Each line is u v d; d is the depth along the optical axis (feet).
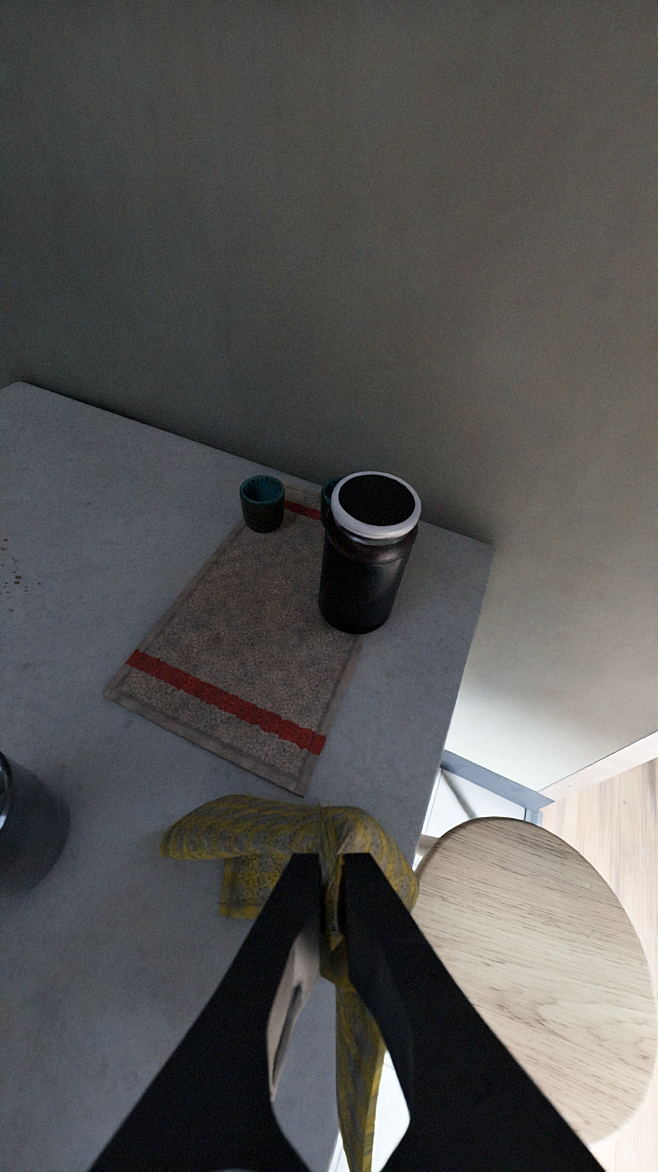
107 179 1.351
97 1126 0.709
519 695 2.326
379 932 0.379
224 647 1.293
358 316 1.317
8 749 1.083
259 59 1.002
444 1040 0.299
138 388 1.947
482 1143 0.248
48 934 0.862
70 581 1.431
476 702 2.562
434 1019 0.312
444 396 1.375
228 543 1.567
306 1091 0.750
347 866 0.453
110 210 1.418
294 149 1.095
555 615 1.816
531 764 2.799
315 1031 0.798
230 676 1.235
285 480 1.841
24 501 1.662
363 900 0.412
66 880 0.921
